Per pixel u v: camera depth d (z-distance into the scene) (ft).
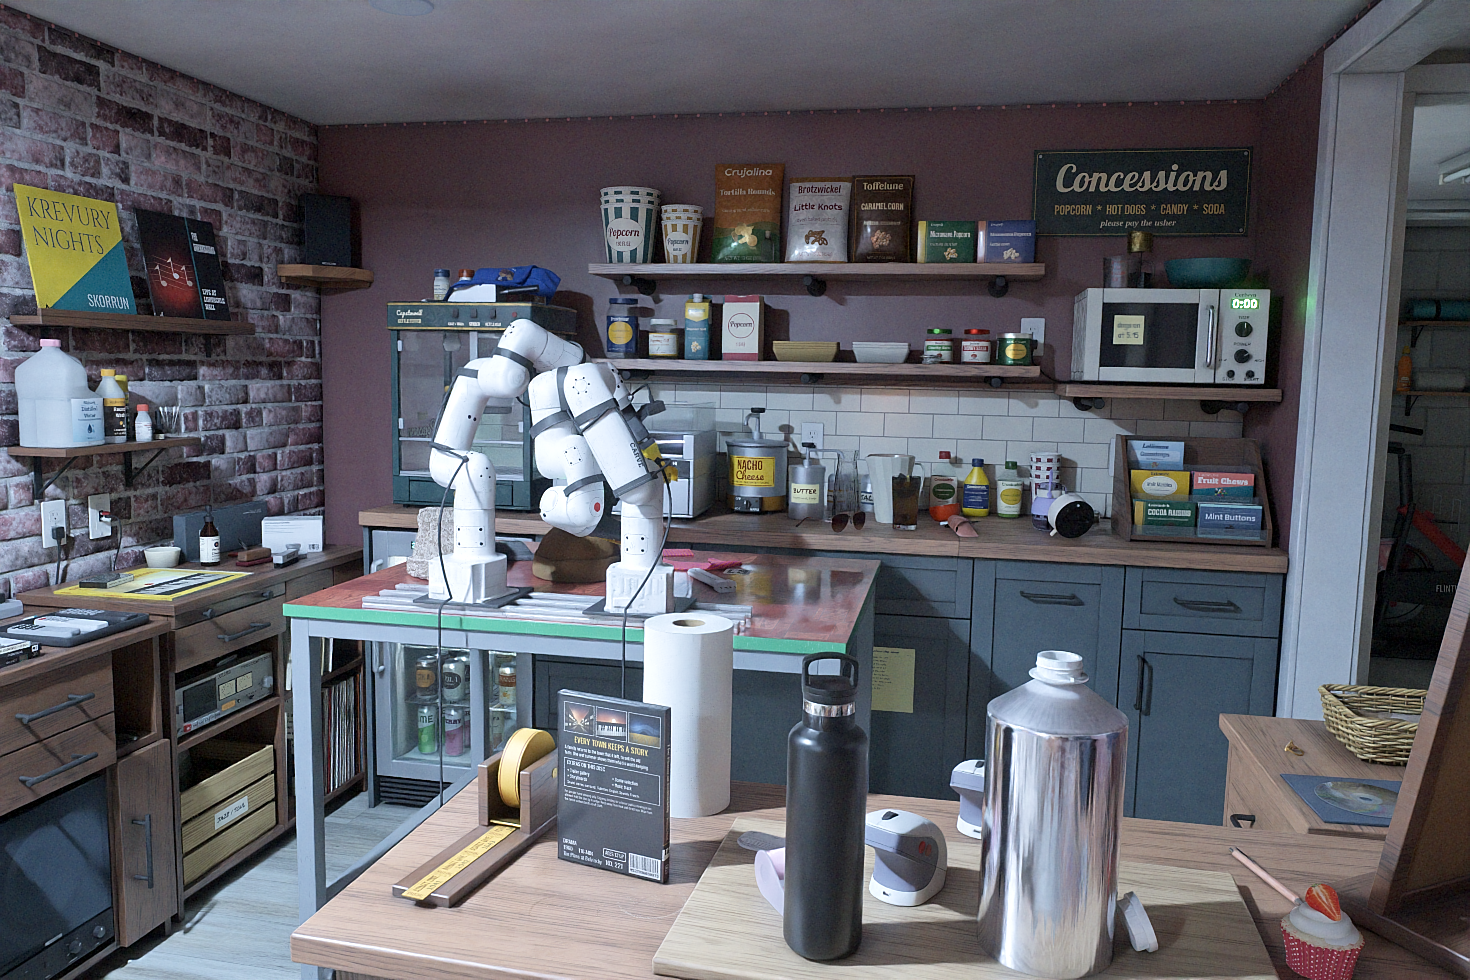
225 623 8.781
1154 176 10.501
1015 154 10.762
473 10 8.155
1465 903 3.565
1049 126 10.671
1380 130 8.138
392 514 10.297
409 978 3.296
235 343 11.011
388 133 12.075
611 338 11.194
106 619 7.821
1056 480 10.615
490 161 11.868
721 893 3.599
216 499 10.825
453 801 4.443
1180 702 9.108
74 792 7.311
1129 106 10.505
